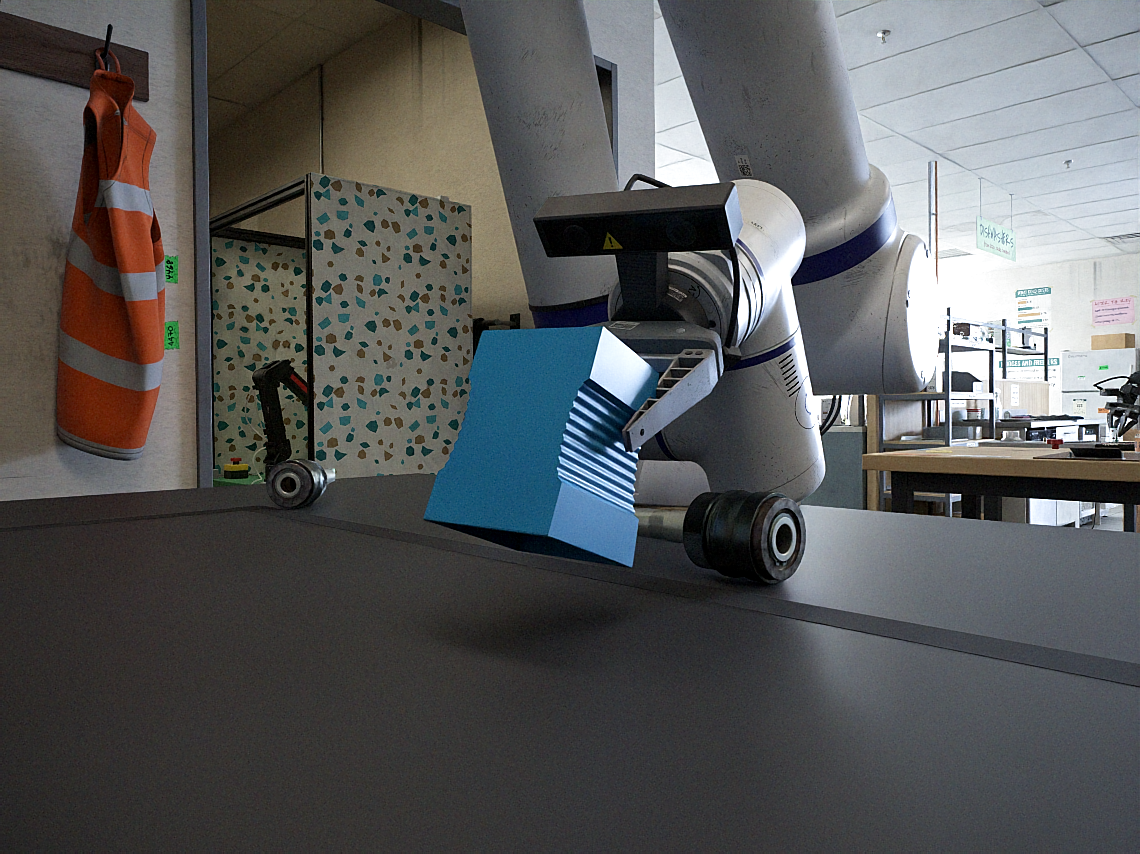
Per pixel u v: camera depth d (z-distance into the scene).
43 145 1.586
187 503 1.059
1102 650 0.377
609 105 2.696
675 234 0.477
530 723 0.295
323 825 0.223
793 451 0.655
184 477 1.768
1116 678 0.338
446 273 2.908
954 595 0.492
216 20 3.843
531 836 0.216
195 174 1.772
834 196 0.717
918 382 0.797
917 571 0.566
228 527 0.826
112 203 1.507
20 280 1.560
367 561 0.626
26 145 1.567
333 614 0.460
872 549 0.658
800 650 0.382
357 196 2.662
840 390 0.835
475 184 3.419
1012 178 6.604
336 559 0.636
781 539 0.538
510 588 0.524
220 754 0.271
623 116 2.744
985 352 11.071
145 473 1.714
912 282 0.772
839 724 0.291
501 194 3.299
